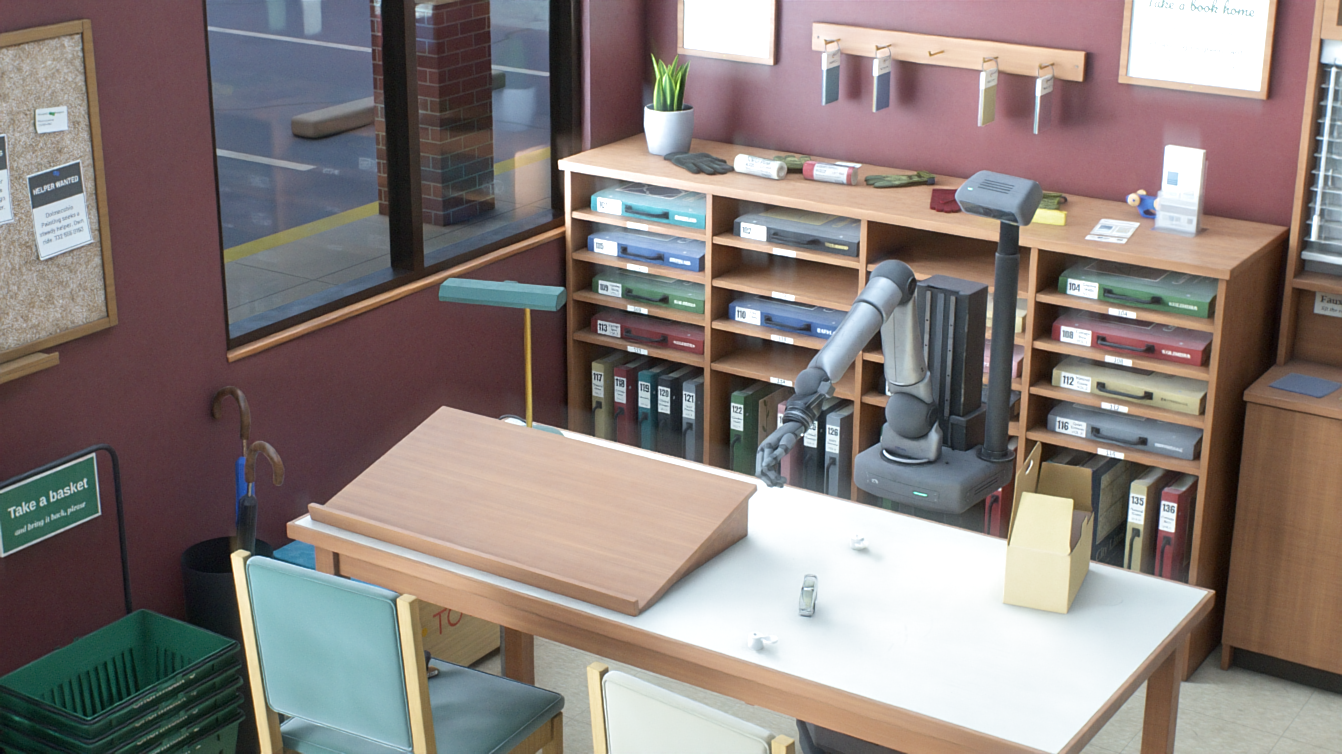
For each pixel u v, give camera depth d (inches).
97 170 177.17
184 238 188.57
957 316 179.00
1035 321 208.63
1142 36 211.56
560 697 167.99
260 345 199.59
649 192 238.19
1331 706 205.12
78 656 180.79
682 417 242.31
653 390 241.51
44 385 177.77
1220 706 205.07
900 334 173.55
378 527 169.92
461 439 181.94
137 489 189.54
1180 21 208.88
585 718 202.46
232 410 198.28
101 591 188.13
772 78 238.41
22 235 172.01
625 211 233.92
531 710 165.37
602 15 238.30
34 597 181.39
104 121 177.87
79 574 185.42
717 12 239.56
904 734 146.37
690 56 243.92
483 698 166.98
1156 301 201.74
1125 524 224.24
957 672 148.67
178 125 185.29
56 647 179.45
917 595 160.84
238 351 197.64
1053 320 212.85
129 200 182.02
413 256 219.32
